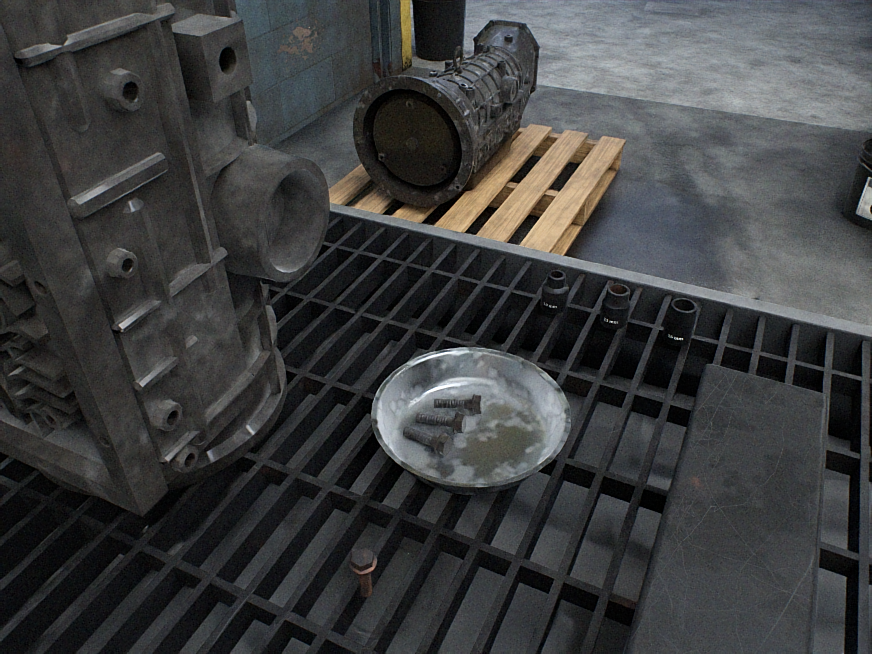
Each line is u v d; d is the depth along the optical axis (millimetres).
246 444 560
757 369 663
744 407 470
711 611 356
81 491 531
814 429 454
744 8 4678
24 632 458
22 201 300
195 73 374
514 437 554
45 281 322
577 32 4279
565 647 564
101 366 363
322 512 532
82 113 311
